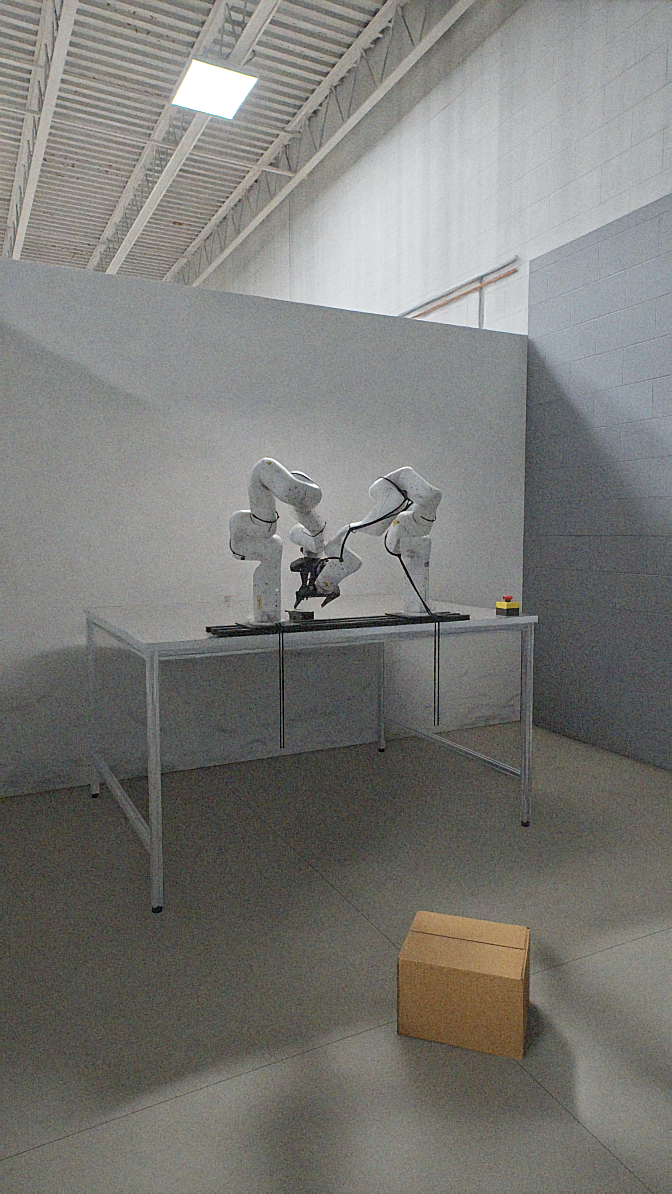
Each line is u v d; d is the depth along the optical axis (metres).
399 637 2.816
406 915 2.445
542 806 3.400
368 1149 1.536
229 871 2.763
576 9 4.274
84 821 3.245
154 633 2.594
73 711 3.656
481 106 5.035
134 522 3.719
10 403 3.433
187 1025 1.914
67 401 3.540
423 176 5.663
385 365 4.282
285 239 7.975
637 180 3.940
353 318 4.171
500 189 4.894
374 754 4.187
